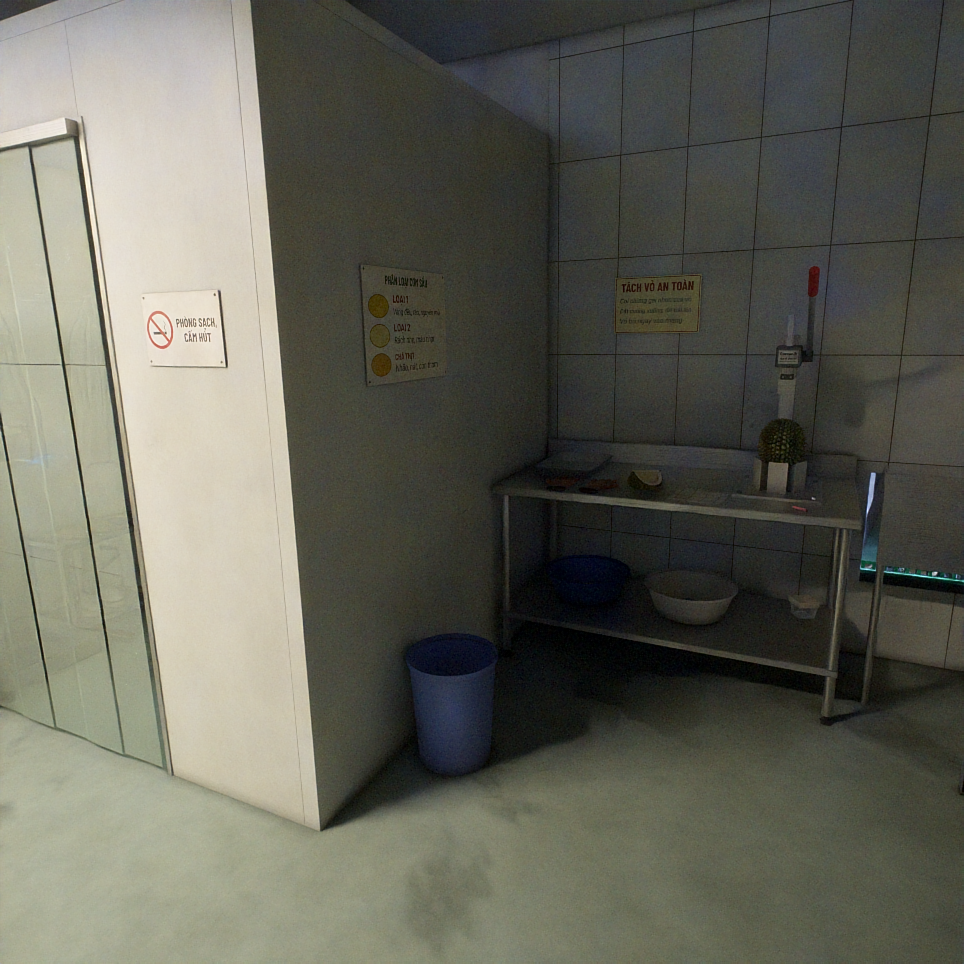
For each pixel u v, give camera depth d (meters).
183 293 1.826
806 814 2.089
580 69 3.087
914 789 2.192
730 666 2.996
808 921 1.716
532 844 1.987
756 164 2.859
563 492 2.796
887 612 2.999
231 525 1.943
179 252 1.810
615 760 2.364
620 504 2.695
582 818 2.088
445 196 2.403
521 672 2.975
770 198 2.863
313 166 1.785
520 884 1.846
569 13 2.851
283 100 1.670
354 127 1.922
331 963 1.625
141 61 1.730
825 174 2.759
